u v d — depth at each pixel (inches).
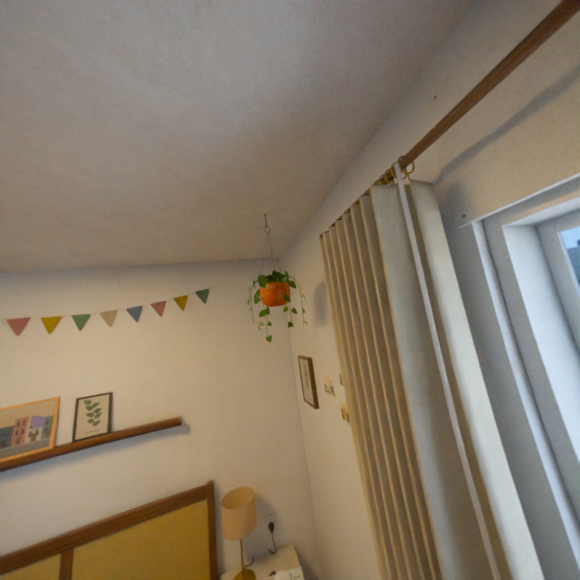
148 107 25.16
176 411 68.38
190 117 26.77
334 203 44.95
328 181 42.44
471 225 21.83
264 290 46.87
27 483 58.88
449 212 23.69
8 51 20.10
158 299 72.50
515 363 20.02
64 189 35.87
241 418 72.21
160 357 69.83
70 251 57.01
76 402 62.73
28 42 19.64
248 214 50.46
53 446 59.74
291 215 53.59
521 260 20.50
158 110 25.58
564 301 20.36
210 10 18.69
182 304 73.52
